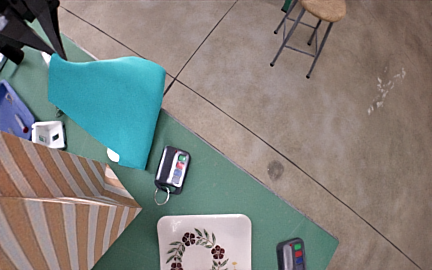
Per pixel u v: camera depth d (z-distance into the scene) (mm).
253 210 249
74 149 268
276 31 1261
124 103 225
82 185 186
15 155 102
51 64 166
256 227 245
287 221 245
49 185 136
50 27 153
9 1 116
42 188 127
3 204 66
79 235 153
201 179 258
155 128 273
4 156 92
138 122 239
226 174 259
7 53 270
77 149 268
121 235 243
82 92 195
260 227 245
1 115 283
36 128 238
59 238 126
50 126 260
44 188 130
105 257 237
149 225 247
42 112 283
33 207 86
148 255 238
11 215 73
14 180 99
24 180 109
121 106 224
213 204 252
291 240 233
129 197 250
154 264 236
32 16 151
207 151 266
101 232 191
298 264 224
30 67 305
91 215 153
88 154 267
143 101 240
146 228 246
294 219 245
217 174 259
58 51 166
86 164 203
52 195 138
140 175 260
